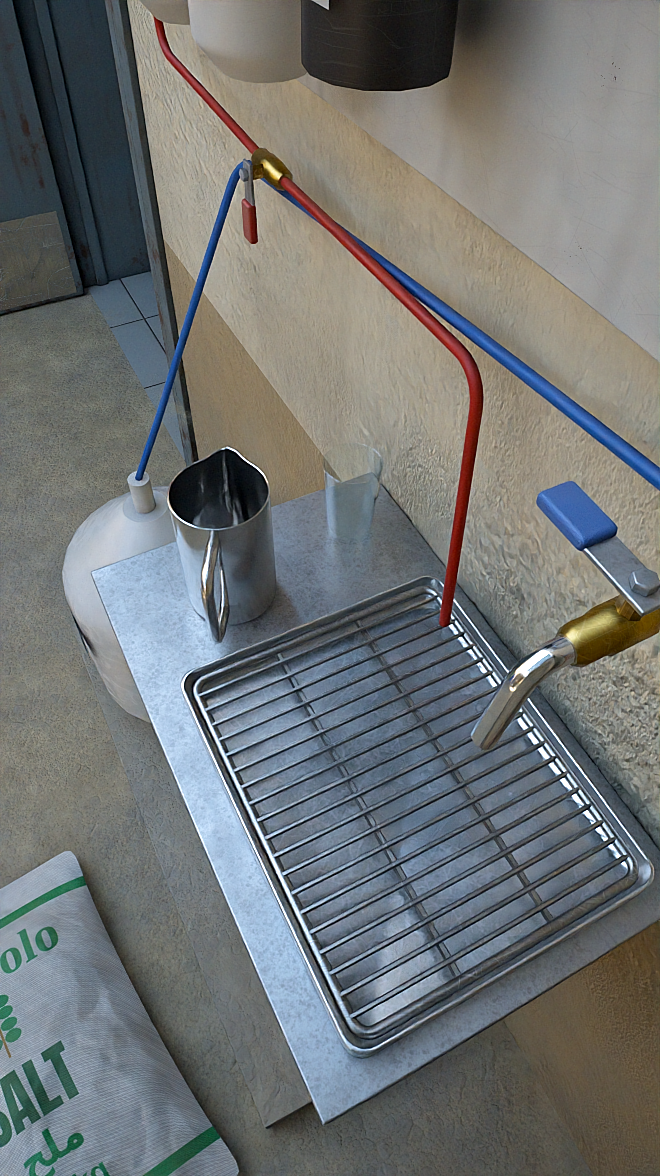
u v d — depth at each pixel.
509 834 0.550
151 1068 0.973
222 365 1.162
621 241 0.357
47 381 1.928
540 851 0.543
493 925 0.511
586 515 0.292
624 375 0.416
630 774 0.553
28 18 1.651
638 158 0.330
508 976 0.495
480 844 0.521
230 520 0.672
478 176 0.433
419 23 0.345
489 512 0.603
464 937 0.506
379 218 0.589
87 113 1.858
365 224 0.612
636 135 0.326
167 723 0.603
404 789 0.546
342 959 0.497
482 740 0.313
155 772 1.229
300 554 0.712
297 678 0.627
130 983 1.061
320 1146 0.974
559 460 0.497
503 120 0.397
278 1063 0.982
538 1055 0.983
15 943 1.052
